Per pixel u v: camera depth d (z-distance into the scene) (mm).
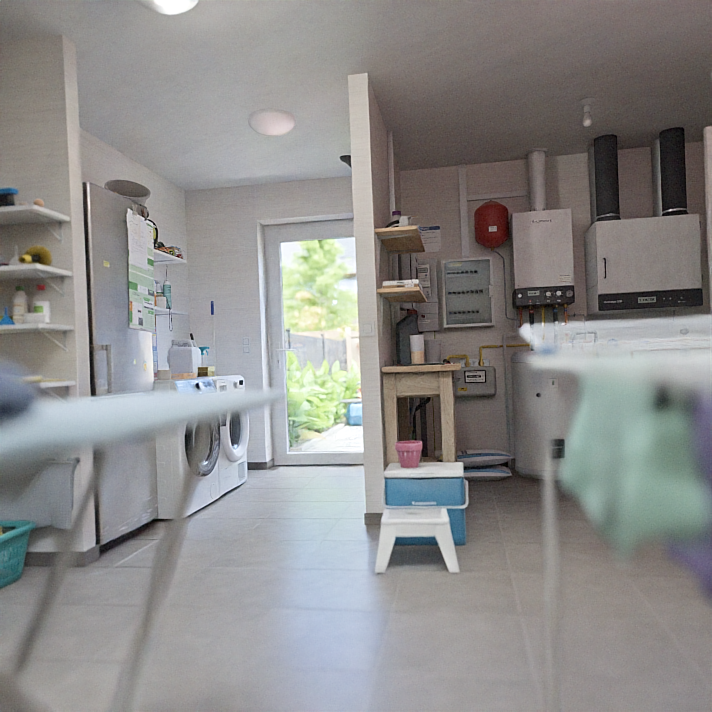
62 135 3091
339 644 2097
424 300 4224
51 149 3101
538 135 4746
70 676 1967
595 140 4859
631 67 3696
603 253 4743
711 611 2261
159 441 3879
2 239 3146
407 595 2505
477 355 5362
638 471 649
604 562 2815
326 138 4615
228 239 5741
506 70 3653
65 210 3088
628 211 5159
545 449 1197
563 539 3181
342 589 2599
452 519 3136
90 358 3208
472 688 1790
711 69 3781
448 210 5405
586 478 957
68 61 3124
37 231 3114
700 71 3799
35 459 609
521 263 4973
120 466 3367
